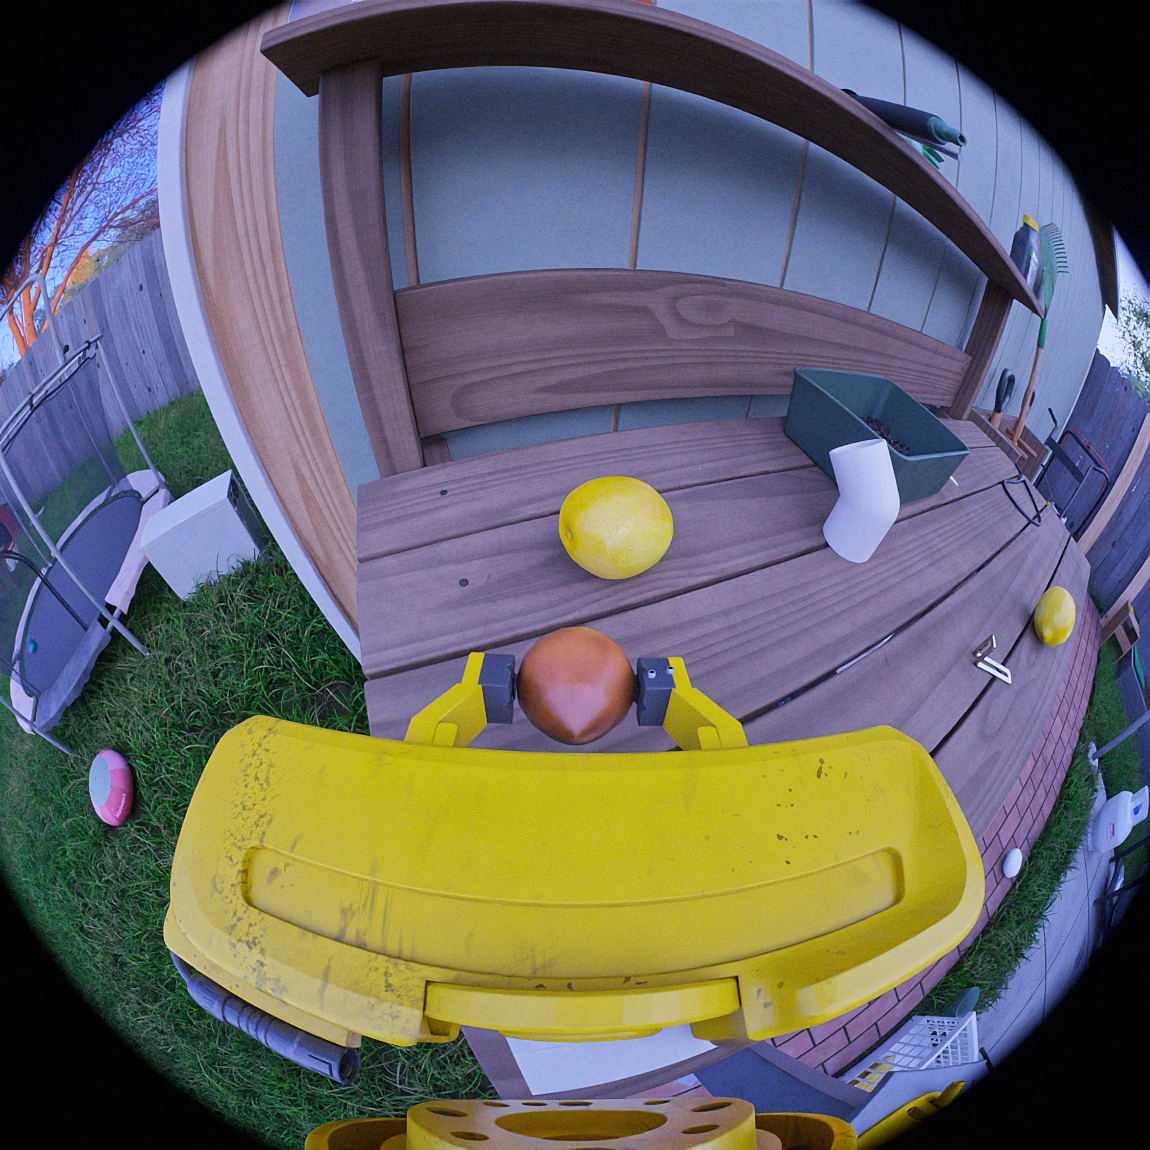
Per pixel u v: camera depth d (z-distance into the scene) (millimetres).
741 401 500
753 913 58
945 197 143
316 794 74
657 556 238
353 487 408
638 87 162
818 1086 113
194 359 216
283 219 177
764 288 329
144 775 707
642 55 99
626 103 177
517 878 65
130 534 1018
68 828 396
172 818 665
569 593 256
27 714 433
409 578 258
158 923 418
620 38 77
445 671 221
